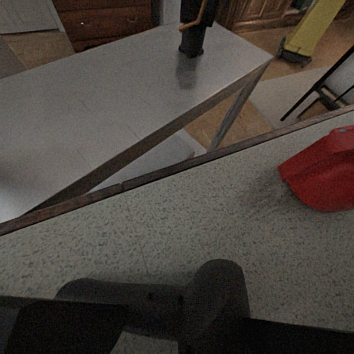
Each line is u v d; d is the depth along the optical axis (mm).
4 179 230
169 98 334
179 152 817
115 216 168
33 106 295
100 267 147
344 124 261
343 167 141
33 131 271
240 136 1226
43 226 158
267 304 145
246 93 532
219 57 419
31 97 304
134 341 127
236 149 221
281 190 198
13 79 322
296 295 150
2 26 1508
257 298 146
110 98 320
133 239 160
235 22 1849
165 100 330
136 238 160
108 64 368
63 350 54
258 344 75
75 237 156
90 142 270
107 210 170
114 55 386
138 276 146
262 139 233
